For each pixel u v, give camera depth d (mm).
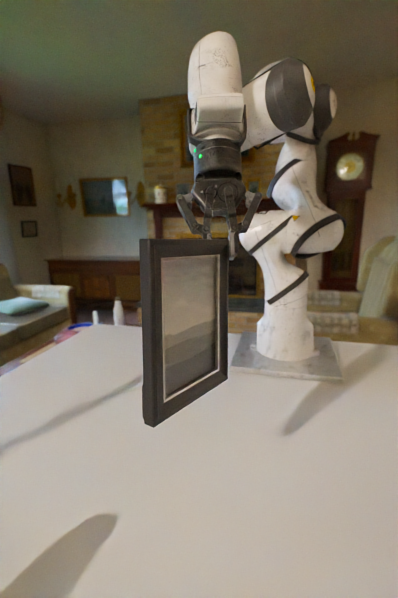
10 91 3419
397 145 3565
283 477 518
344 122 3630
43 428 657
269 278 871
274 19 2292
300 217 812
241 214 3566
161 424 653
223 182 508
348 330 2049
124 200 4440
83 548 426
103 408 715
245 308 3367
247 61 2818
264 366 851
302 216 811
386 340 2042
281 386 780
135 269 4168
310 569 398
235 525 444
